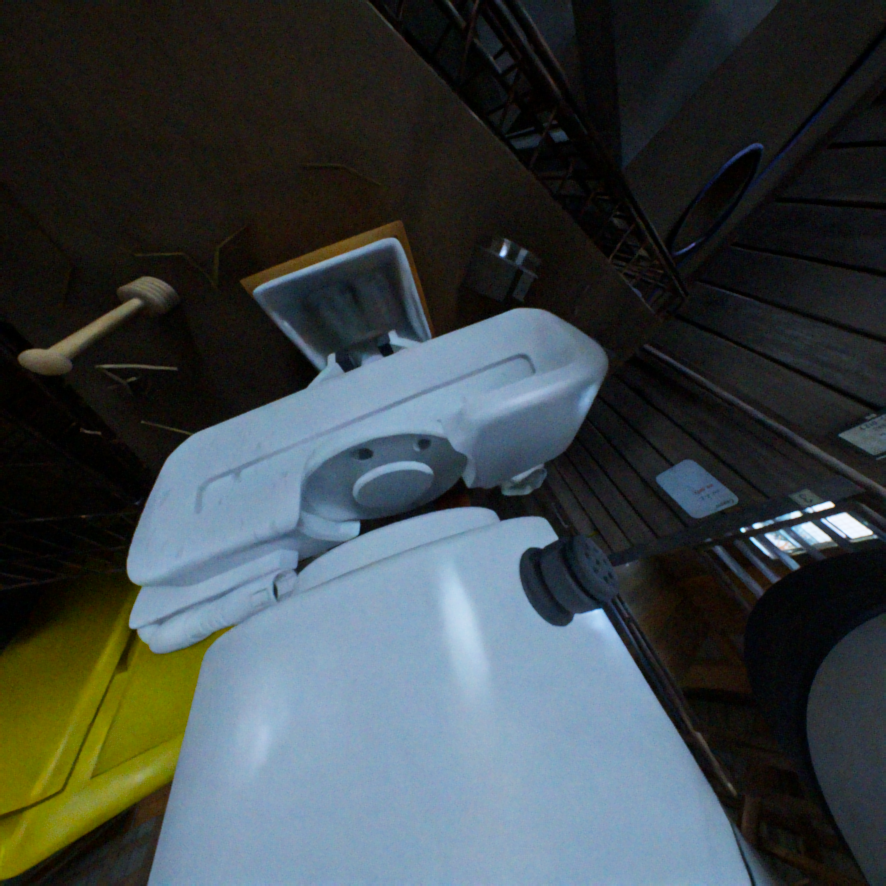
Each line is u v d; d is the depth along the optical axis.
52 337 0.154
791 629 0.058
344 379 0.100
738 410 0.997
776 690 0.056
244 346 0.199
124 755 0.719
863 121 0.769
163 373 0.194
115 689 0.749
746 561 2.952
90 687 0.711
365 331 0.200
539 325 0.095
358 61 0.111
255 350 0.204
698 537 1.094
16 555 1.102
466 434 0.065
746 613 0.948
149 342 0.174
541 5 0.357
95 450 0.940
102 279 0.141
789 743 0.053
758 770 2.115
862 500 2.269
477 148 0.148
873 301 0.754
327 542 0.083
